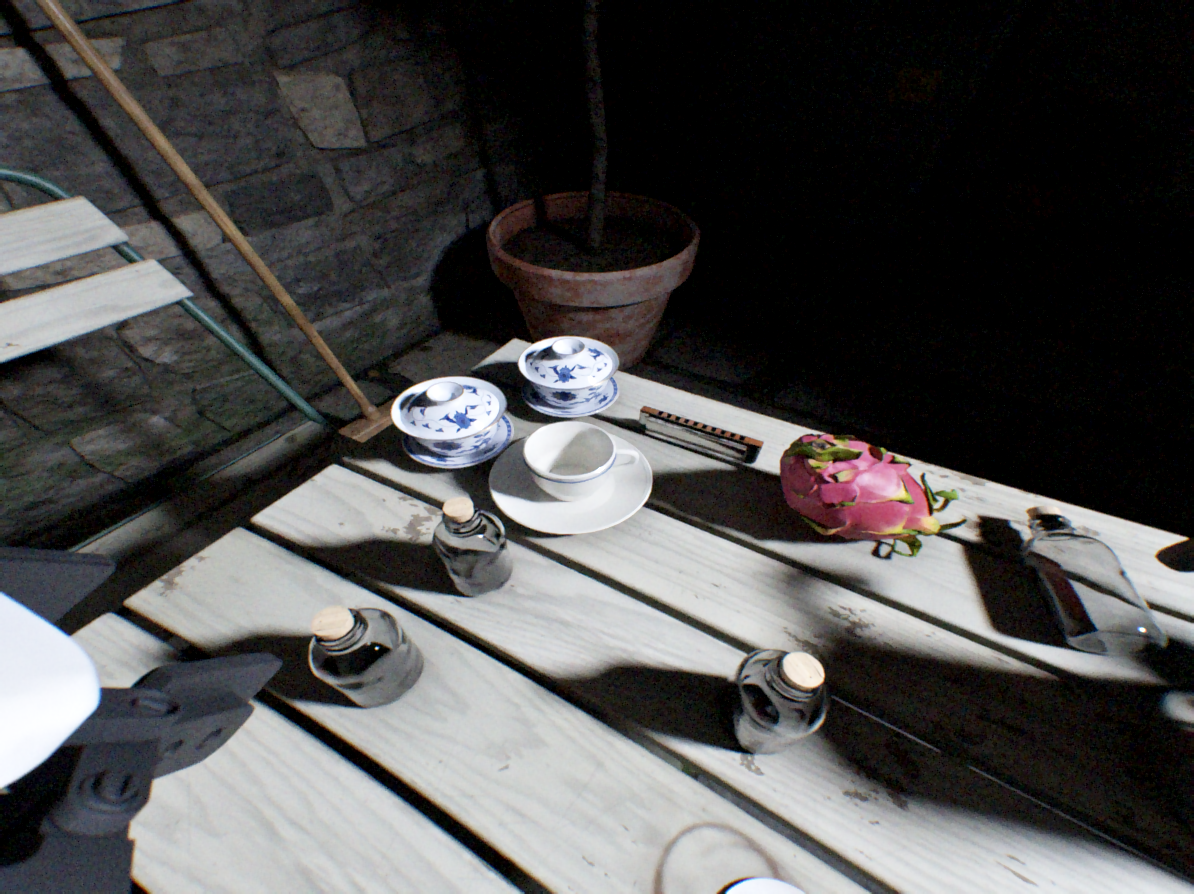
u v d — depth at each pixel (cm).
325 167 128.4
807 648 35.1
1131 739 32.4
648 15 184.9
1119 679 34.5
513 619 36.2
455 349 170.8
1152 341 170.2
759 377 160.9
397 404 43.6
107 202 103.8
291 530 41.3
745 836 28.8
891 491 35.2
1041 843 29.2
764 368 163.9
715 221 234.2
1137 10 187.7
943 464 136.6
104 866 9.7
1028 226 208.7
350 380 124.7
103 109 98.6
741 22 200.3
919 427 145.6
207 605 37.4
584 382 45.7
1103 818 30.0
